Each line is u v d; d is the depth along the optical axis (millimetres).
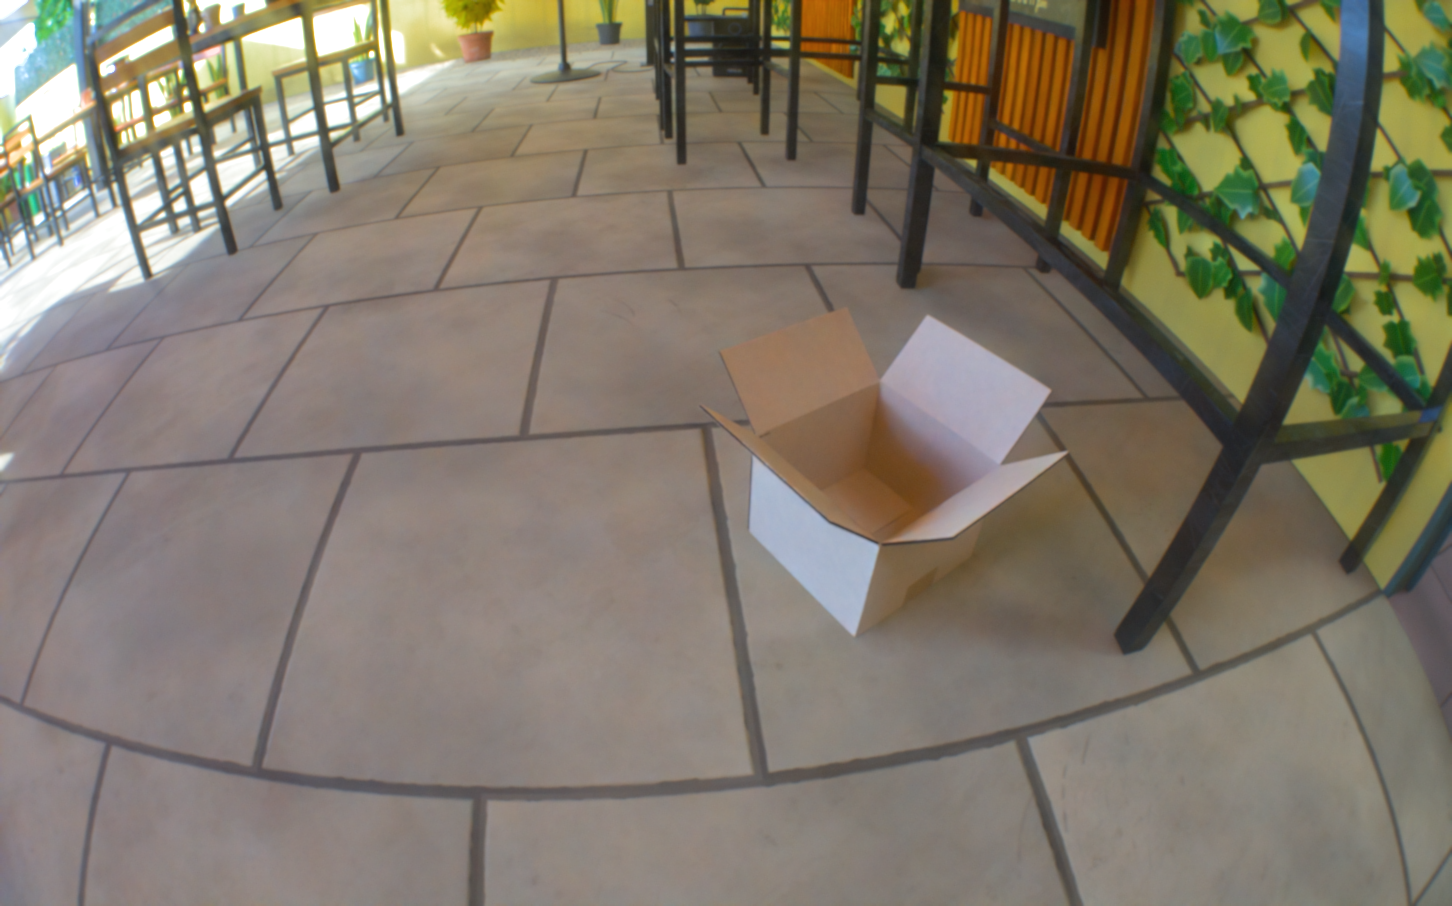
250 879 415
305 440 904
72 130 4163
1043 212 1628
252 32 2007
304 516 782
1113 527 767
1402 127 456
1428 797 340
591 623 676
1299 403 833
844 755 561
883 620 677
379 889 439
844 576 636
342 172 2114
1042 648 638
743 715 596
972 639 653
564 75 3266
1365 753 443
